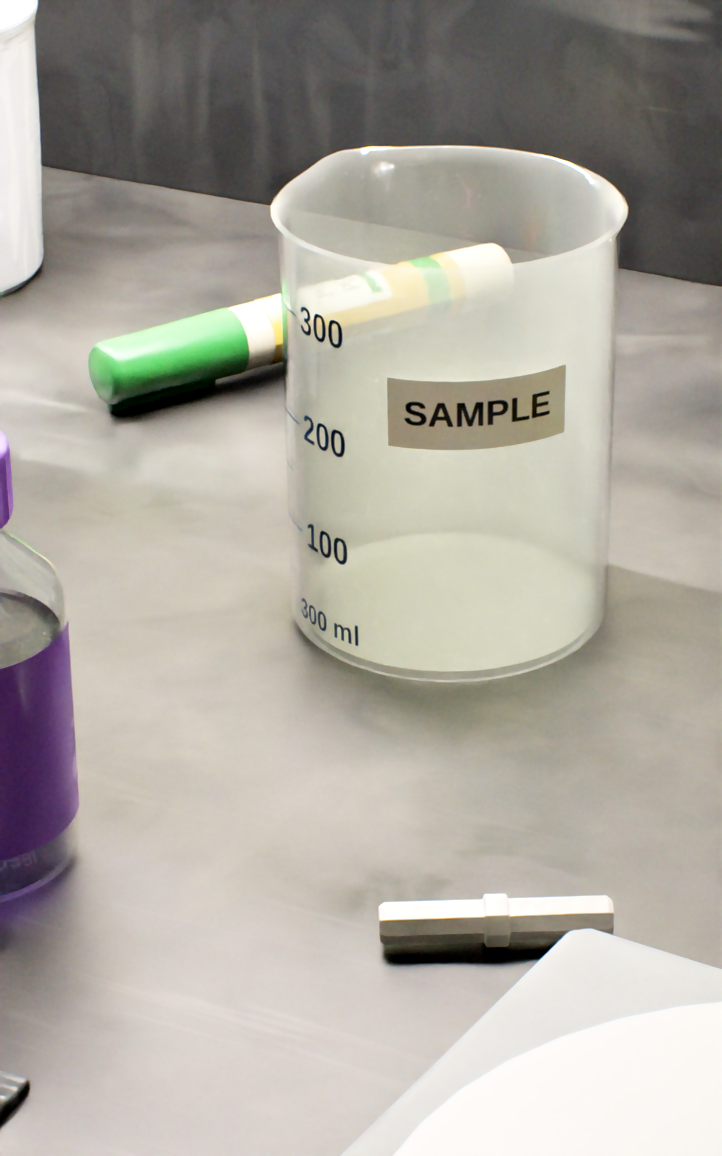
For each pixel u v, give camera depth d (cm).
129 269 94.3
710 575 76.4
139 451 83.0
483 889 64.2
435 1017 60.3
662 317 90.7
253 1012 60.5
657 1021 51.3
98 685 71.9
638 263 94.0
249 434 83.9
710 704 70.8
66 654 63.0
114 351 84.0
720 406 85.2
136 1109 57.8
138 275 93.9
